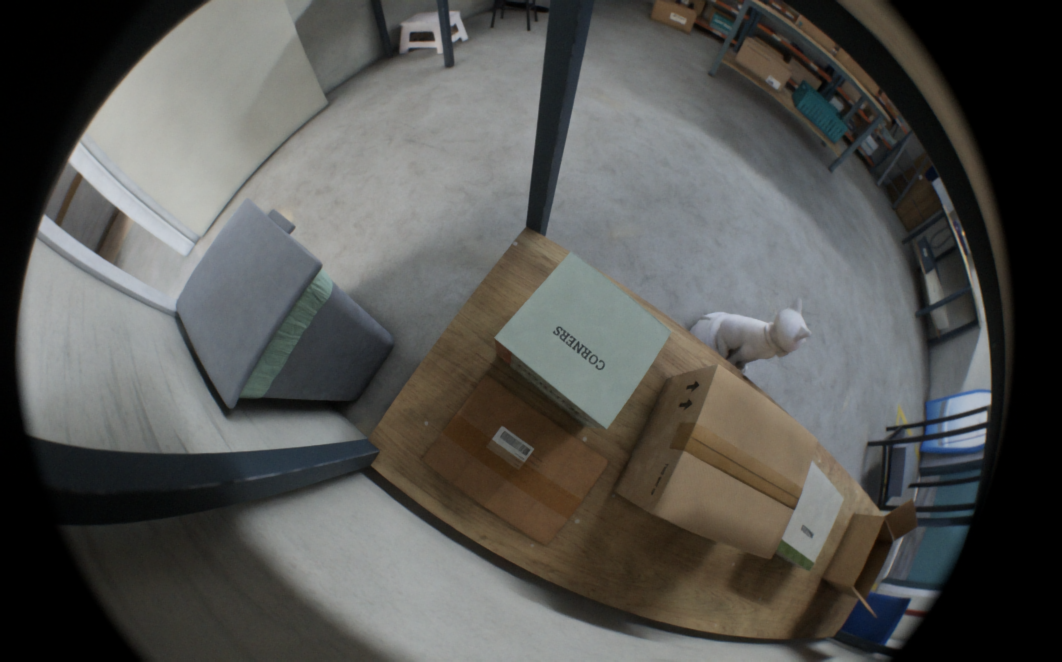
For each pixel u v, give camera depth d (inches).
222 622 2.87
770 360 33.00
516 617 13.61
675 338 24.31
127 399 5.51
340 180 38.57
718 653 13.17
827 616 13.11
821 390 31.92
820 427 30.33
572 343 18.25
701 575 18.45
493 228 36.41
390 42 46.61
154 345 9.80
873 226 45.81
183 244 33.08
